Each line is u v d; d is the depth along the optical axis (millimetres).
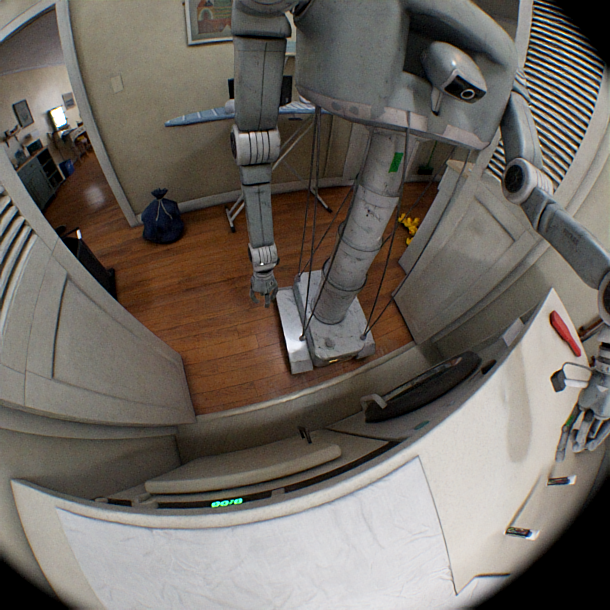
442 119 247
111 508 116
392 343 1120
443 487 125
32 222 262
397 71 193
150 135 1225
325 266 794
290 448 451
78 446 286
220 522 126
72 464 234
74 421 307
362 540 100
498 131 379
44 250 296
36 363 206
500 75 133
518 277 517
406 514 112
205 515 132
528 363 196
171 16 599
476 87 143
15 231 214
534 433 116
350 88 208
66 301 349
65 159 3045
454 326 910
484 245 593
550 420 112
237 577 71
